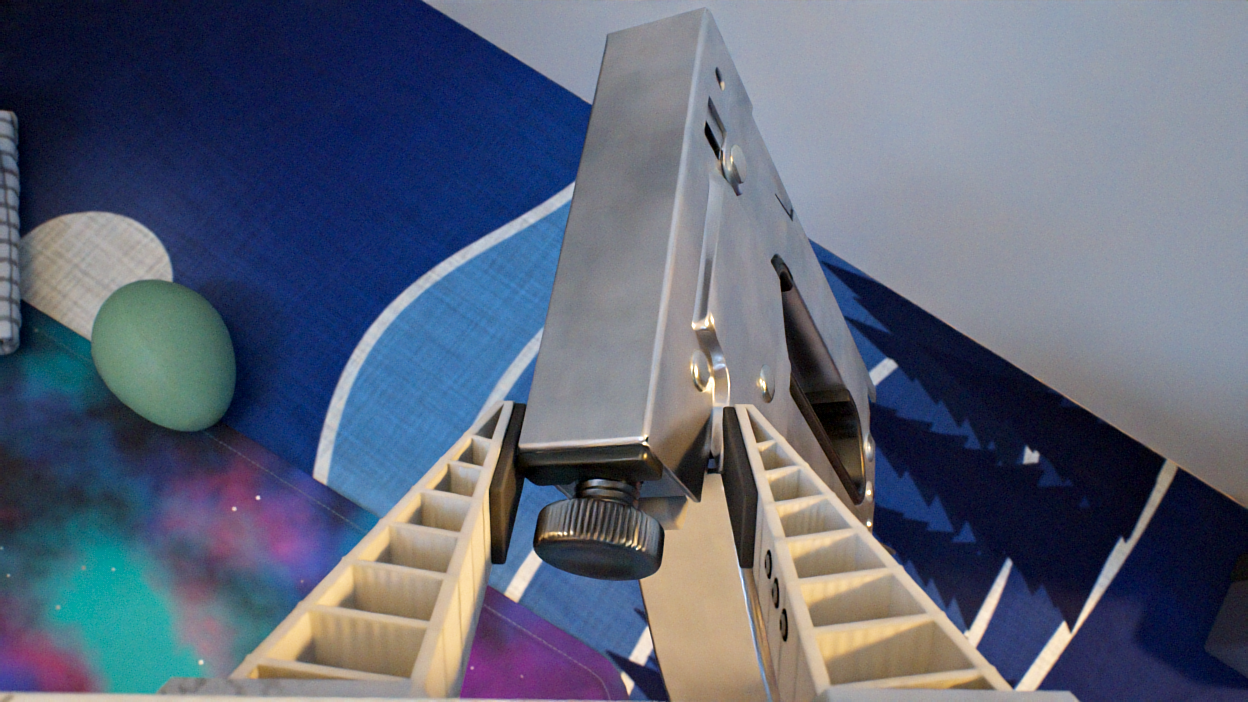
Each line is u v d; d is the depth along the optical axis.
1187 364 0.434
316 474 0.474
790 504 0.128
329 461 0.477
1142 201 0.374
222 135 0.536
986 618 0.470
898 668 0.104
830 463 0.236
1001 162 0.401
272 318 0.501
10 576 0.447
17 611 0.442
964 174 0.420
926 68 0.384
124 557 0.453
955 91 0.385
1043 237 0.423
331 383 0.491
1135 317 0.429
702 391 0.157
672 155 0.164
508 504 0.139
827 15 0.392
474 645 0.449
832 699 0.087
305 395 0.488
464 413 0.489
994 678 0.093
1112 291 0.425
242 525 0.461
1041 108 0.366
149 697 0.068
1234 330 0.400
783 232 0.216
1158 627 0.473
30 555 0.451
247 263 0.511
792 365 0.251
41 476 0.464
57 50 0.548
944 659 0.101
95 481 0.464
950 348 0.518
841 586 0.111
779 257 0.212
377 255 0.516
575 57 0.527
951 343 0.519
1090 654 0.467
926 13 0.362
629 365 0.144
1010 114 0.378
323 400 0.487
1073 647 0.467
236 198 0.523
